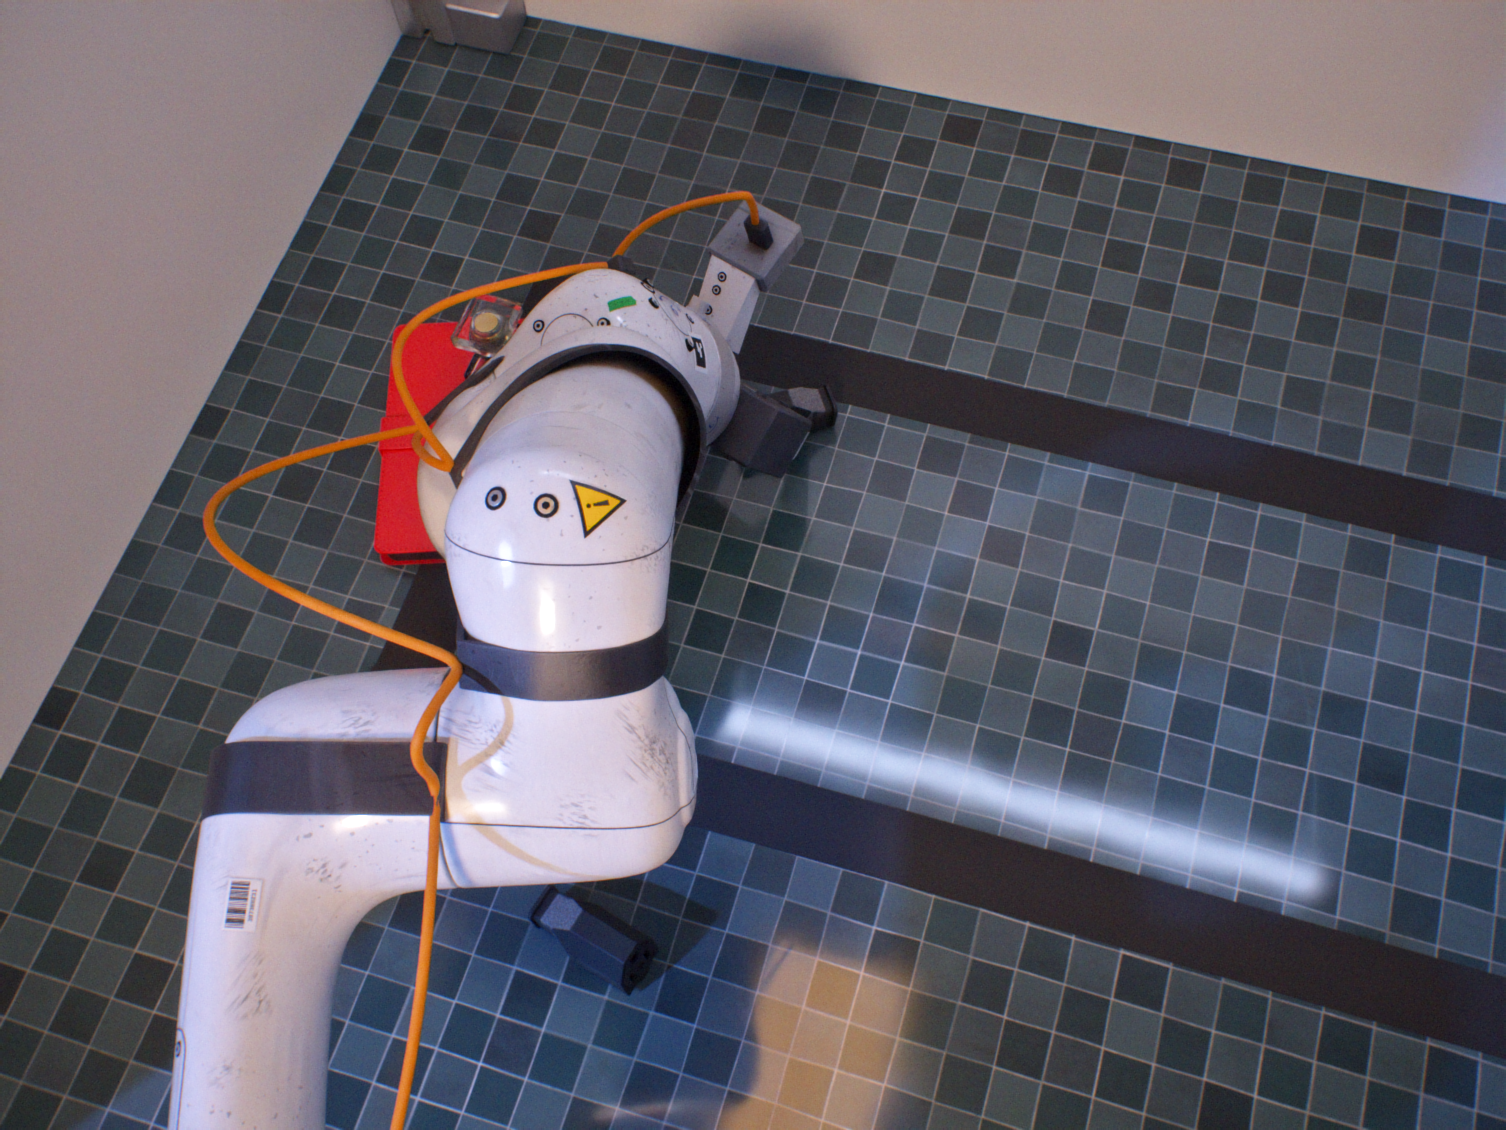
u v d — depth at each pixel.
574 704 0.545
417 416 0.658
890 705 0.892
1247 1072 0.795
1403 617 0.898
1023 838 0.854
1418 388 0.963
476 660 0.546
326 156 1.079
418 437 0.708
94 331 0.883
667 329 0.745
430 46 1.134
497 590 0.537
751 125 1.085
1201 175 1.044
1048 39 1.014
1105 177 1.048
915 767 0.875
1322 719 0.874
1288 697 0.881
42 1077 0.829
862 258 1.030
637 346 0.664
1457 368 0.968
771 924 0.841
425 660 0.920
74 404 0.882
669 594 0.930
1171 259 1.016
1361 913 0.826
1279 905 0.830
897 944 0.832
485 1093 0.811
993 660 0.900
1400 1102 0.785
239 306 1.020
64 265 0.845
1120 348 0.988
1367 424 0.954
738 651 0.912
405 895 0.859
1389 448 0.946
